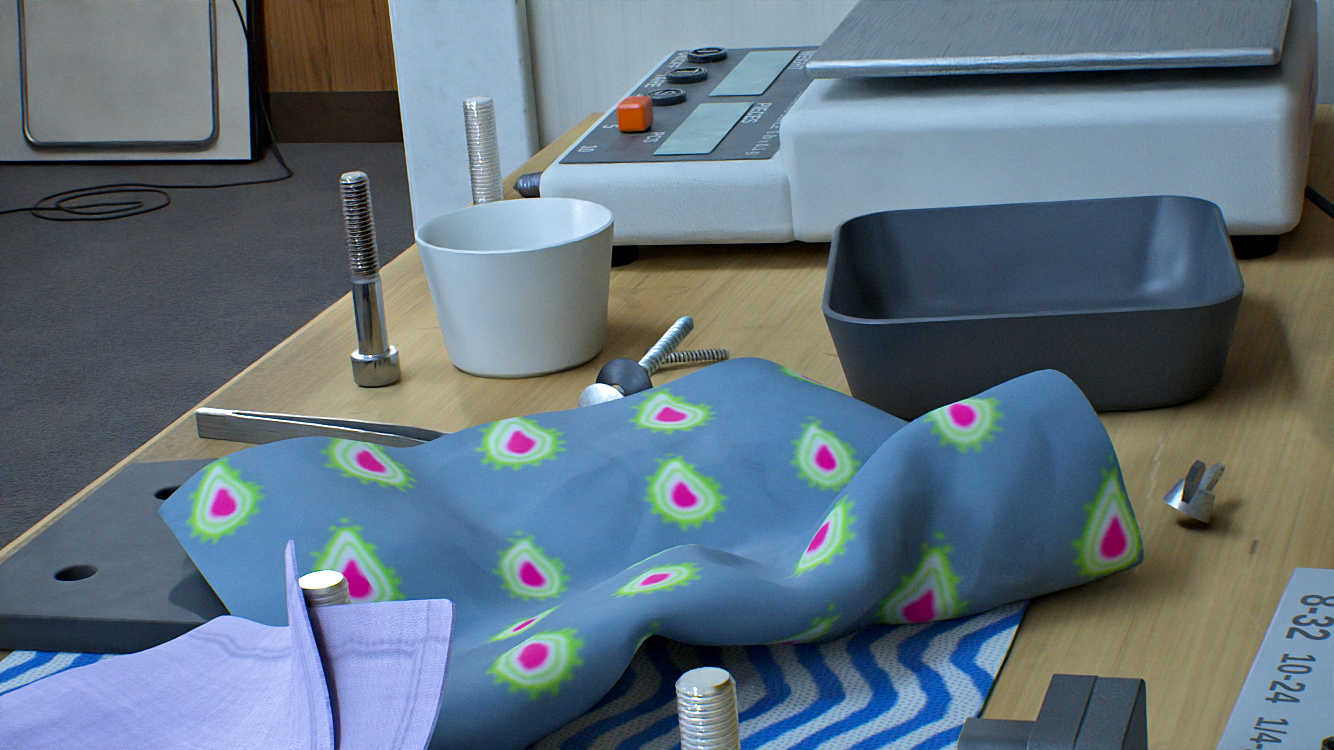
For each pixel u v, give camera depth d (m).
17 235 4.872
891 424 0.827
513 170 1.357
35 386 4.060
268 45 5.304
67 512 0.874
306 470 0.786
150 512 0.832
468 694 0.665
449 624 0.600
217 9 5.190
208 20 5.197
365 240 0.951
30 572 0.795
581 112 1.352
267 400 0.961
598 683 0.672
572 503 0.794
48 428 3.878
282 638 0.699
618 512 0.791
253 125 5.205
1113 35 1.038
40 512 3.568
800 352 0.962
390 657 0.614
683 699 0.576
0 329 4.345
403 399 0.950
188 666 0.701
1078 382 0.871
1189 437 0.854
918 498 0.719
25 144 5.337
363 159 5.181
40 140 5.326
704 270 1.063
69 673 0.693
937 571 0.725
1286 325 0.946
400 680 0.609
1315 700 0.666
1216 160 1.002
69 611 0.766
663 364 0.954
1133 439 0.856
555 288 0.947
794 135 1.034
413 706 0.602
